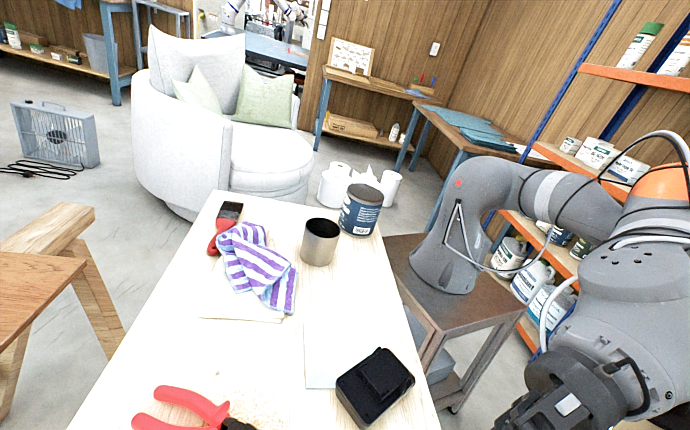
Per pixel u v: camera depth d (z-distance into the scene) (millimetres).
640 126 1951
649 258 421
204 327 586
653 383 367
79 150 2294
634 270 414
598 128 2179
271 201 993
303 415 505
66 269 705
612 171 1732
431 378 1339
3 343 571
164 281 650
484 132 2752
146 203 2174
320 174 3234
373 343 638
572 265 1746
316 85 3996
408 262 1234
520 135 2830
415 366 625
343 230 943
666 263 410
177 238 1962
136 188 2288
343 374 541
